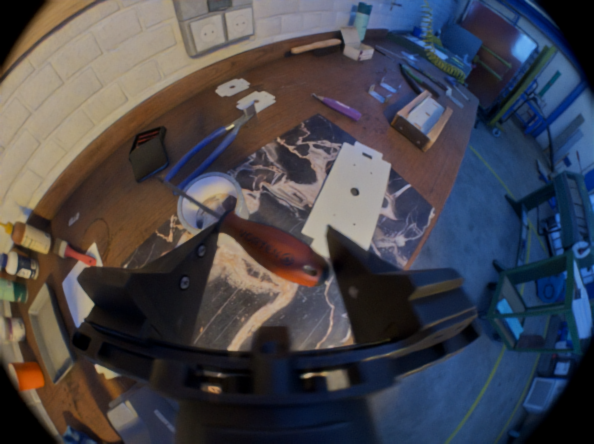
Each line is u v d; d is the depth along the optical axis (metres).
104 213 0.326
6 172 0.130
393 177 0.396
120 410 0.120
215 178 0.309
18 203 0.190
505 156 1.939
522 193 1.674
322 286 0.304
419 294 0.053
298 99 0.482
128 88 0.326
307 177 0.380
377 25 0.761
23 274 0.185
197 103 0.465
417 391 0.859
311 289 0.301
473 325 0.051
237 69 0.512
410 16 0.827
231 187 0.320
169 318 0.065
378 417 0.795
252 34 0.415
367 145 0.429
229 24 0.340
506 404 0.614
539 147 2.621
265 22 0.442
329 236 0.121
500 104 1.949
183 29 0.291
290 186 0.371
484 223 1.406
